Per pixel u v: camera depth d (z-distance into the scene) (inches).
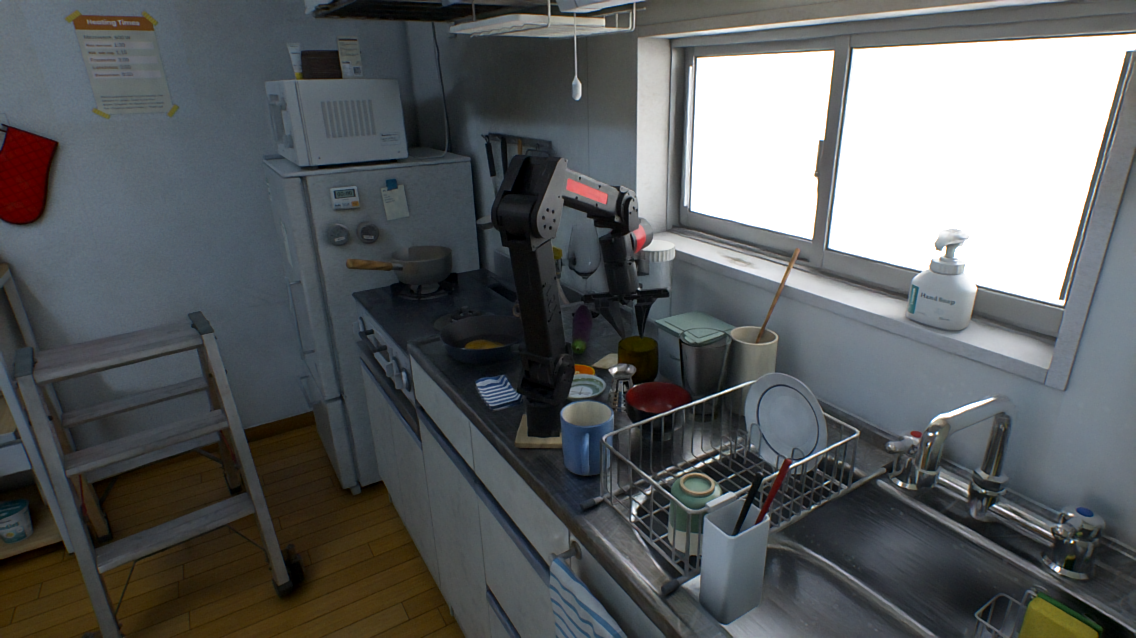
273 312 99.09
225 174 89.96
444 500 56.84
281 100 70.79
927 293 34.94
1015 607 30.40
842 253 43.15
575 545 33.38
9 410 77.16
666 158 55.74
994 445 30.77
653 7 48.48
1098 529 27.77
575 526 32.89
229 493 90.11
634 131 53.46
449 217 83.83
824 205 43.31
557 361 38.92
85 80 78.76
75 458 61.94
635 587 28.71
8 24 73.61
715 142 52.80
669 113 54.37
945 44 34.76
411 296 71.86
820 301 40.70
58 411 69.06
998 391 32.49
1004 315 34.89
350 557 77.51
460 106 85.27
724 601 27.59
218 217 91.09
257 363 100.08
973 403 28.03
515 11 66.41
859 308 38.34
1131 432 27.96
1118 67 28.69
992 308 35.35
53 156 78.70
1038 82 31.44
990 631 30.55
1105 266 27.47
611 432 33.81
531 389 40.74
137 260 87.35
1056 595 28.69
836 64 40.29
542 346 38.26
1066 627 26.17
